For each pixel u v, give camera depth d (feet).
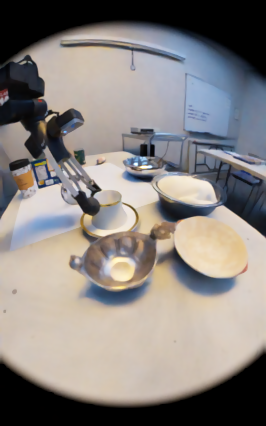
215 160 8.831
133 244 0.819
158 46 3.383
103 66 3.806
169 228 0.742
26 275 0.714
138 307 0.599
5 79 0.313
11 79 0.331
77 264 0.507
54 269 0.774
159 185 1.187
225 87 5.748
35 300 0.589
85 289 0.680
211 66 4.650
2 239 0.963
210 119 6.969
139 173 1.769
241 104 6.883
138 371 0.339
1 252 0.843
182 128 6.854
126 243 0.834
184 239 0.852
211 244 0.855
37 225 1.126
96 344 0.442
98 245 0.763
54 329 0.477
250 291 0.562
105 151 6.257
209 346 0.386
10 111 0.482
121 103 5.129
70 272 0.765
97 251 0.765
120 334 0.487
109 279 0.700
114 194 1.059
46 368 0.305
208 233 0.884
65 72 3.481
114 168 2.332
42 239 0.984
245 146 8.511
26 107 0.563
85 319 0.541
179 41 3.438
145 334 0.483
